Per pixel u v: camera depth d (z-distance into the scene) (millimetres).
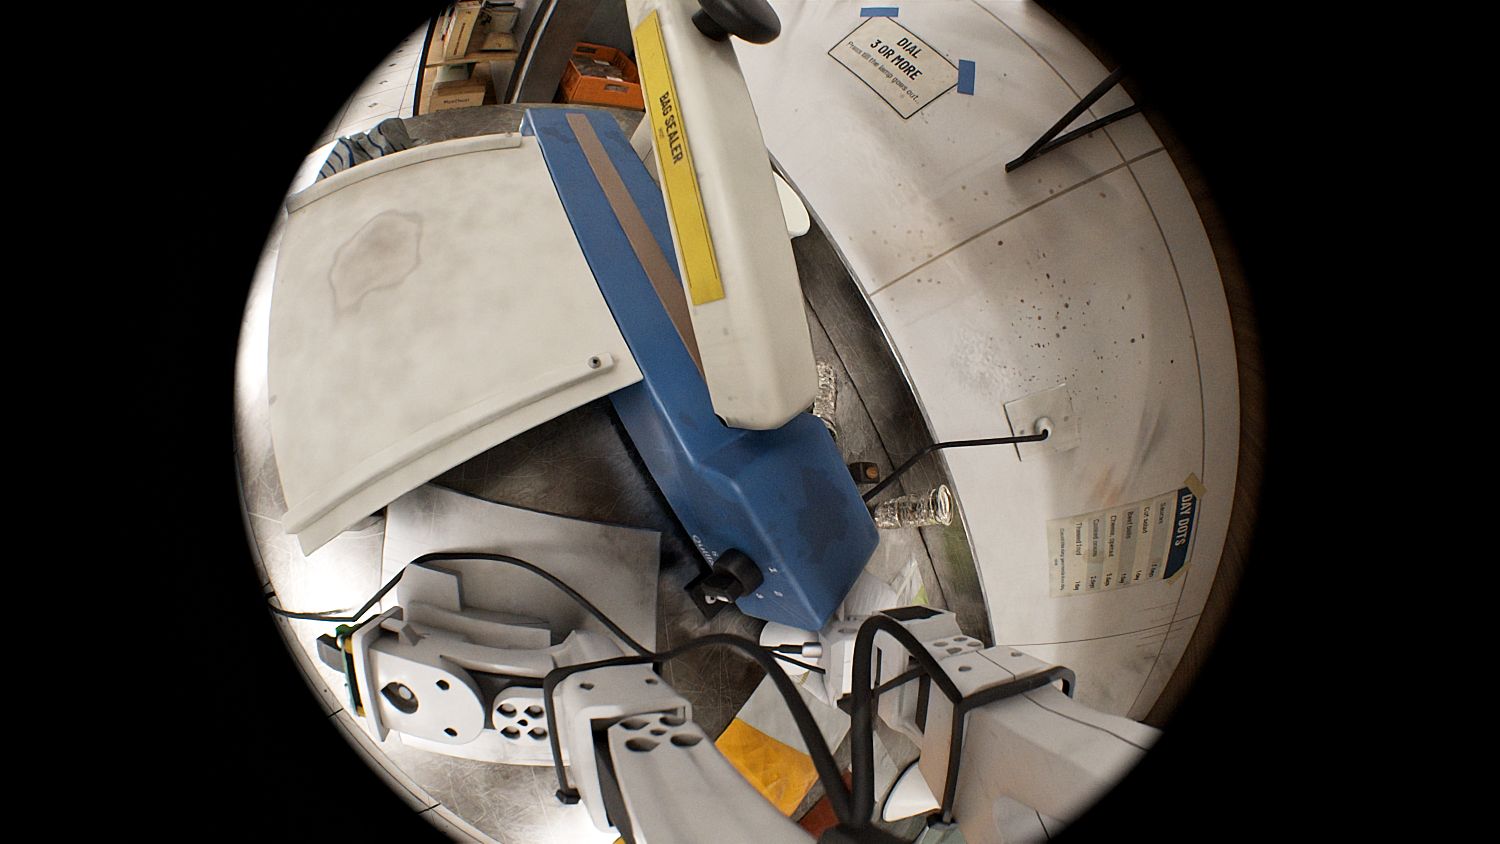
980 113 178
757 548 157
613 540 173
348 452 61
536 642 112
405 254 86
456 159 103
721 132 102
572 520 162
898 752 276
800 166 329
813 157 314
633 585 171
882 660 128
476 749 73
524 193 133
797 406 152
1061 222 185
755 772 159
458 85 498
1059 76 93
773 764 171
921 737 81
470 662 68
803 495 173
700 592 201
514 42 477
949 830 312
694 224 119
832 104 262
